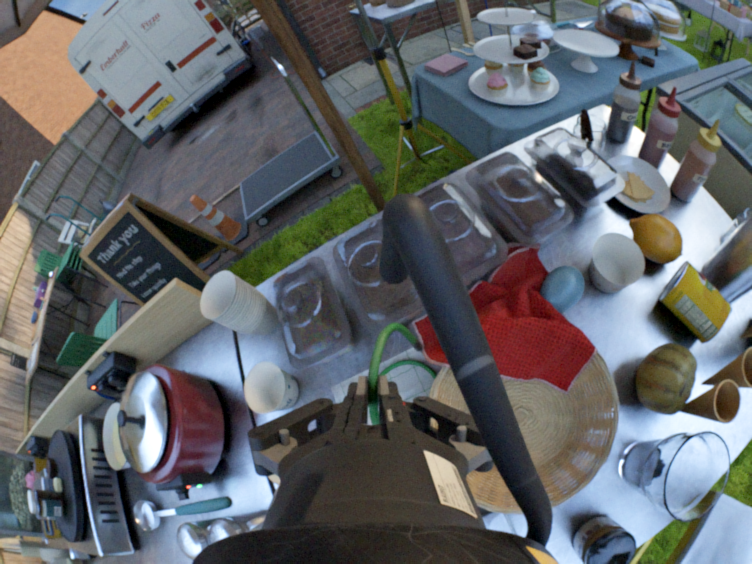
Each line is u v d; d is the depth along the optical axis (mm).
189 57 2805
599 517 254
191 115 4257
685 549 165
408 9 1143
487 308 398
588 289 395
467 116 834
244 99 3439
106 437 545
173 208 2756
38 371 1788
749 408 207
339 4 2142
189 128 3889
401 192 1702
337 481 71
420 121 1813
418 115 1122
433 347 420
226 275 478
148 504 456
